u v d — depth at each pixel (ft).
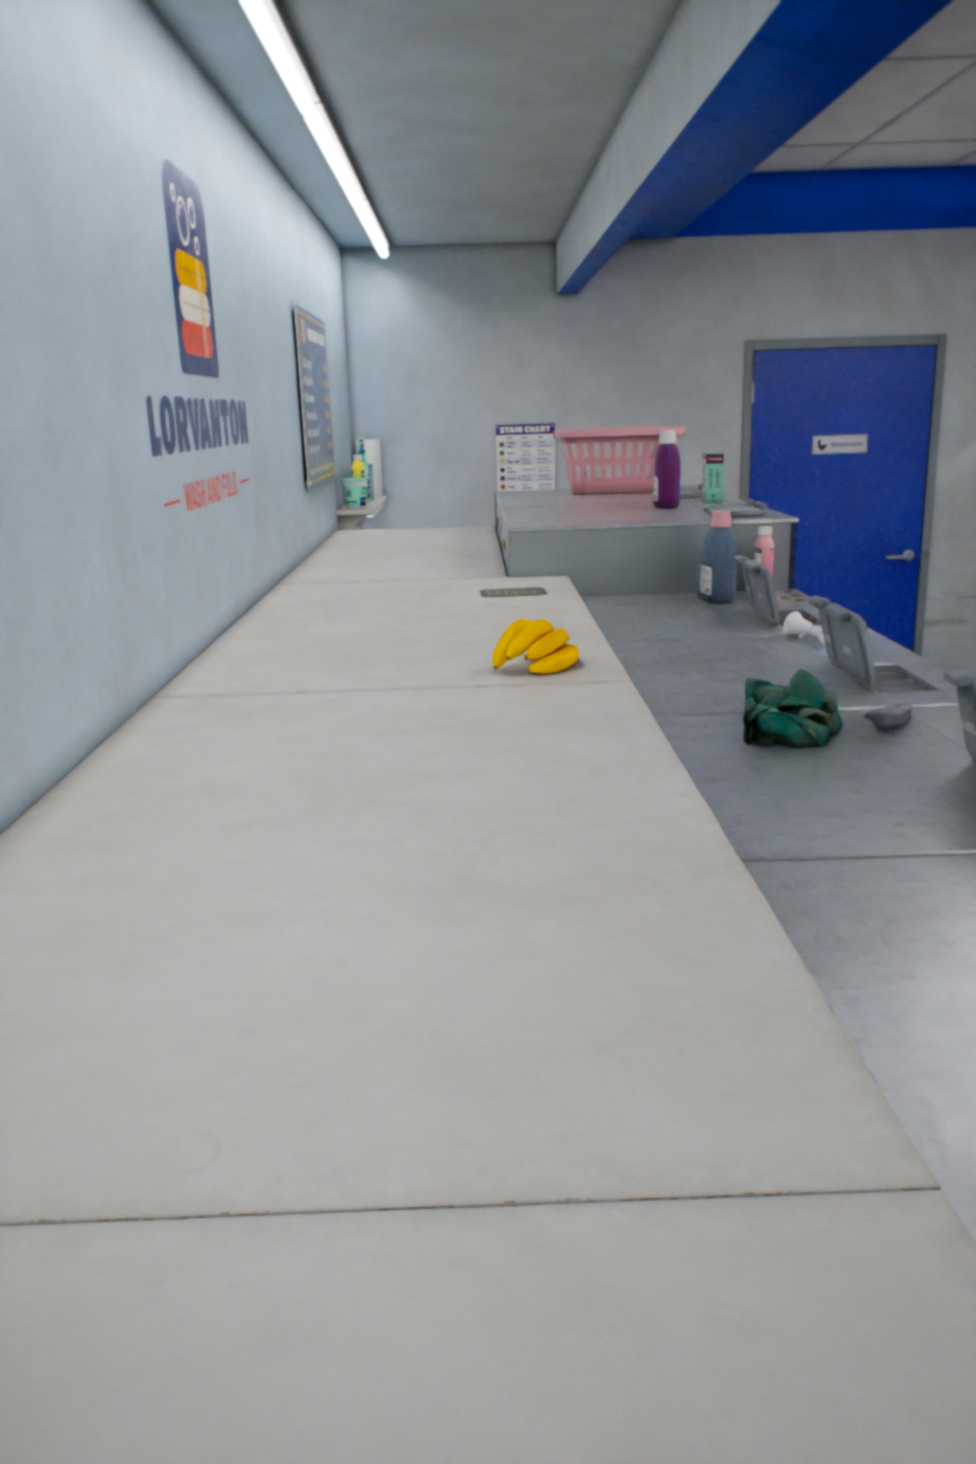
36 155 5.085
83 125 5.738
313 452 13.350
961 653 19.609
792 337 18.099
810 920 3.949
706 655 8.167
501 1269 2.105
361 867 3.993
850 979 3.539
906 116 14.321
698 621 9.457
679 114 7.528
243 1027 2.968
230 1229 2.231
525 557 10.832
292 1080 2.724
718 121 7.265
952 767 5.530
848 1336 1.932
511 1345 1.934
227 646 7.956
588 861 3.982
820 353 18.176
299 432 12.693
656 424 18.436
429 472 18.581
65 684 5.205
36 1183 2.386
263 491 10.355
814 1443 1.737
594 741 5.413
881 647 8.246
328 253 16.053
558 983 3.143
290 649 7.785
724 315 17.987
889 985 3.496
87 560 5.561
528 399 18.288
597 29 7.833
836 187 17.497
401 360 18.084
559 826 4.325
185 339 7.650
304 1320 2.002
